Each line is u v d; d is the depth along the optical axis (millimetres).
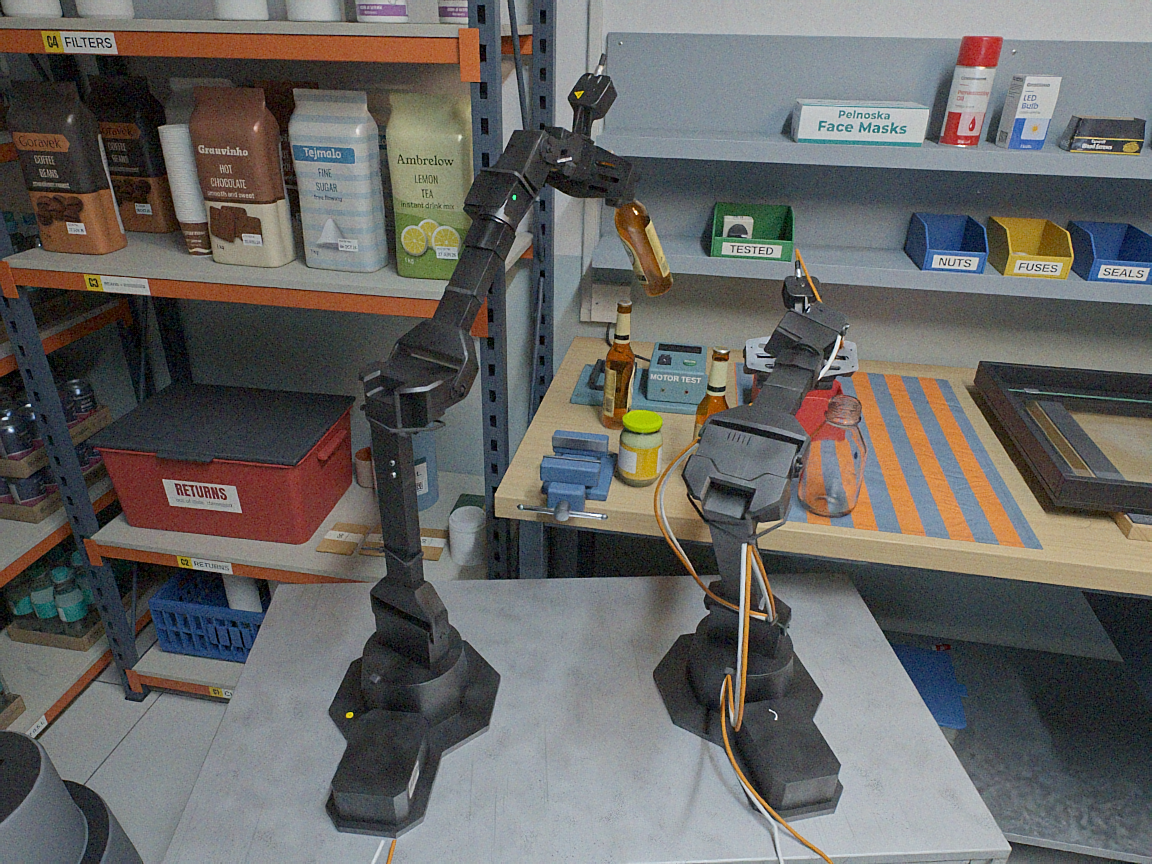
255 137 1334
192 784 1780
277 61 1670
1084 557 1075
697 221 1641
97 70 1753
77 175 1430
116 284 1451
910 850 842
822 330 925
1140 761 1617
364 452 1987
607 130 1533
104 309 1891
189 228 1466
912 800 897
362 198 1358
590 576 2021
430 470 1853
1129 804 1527
